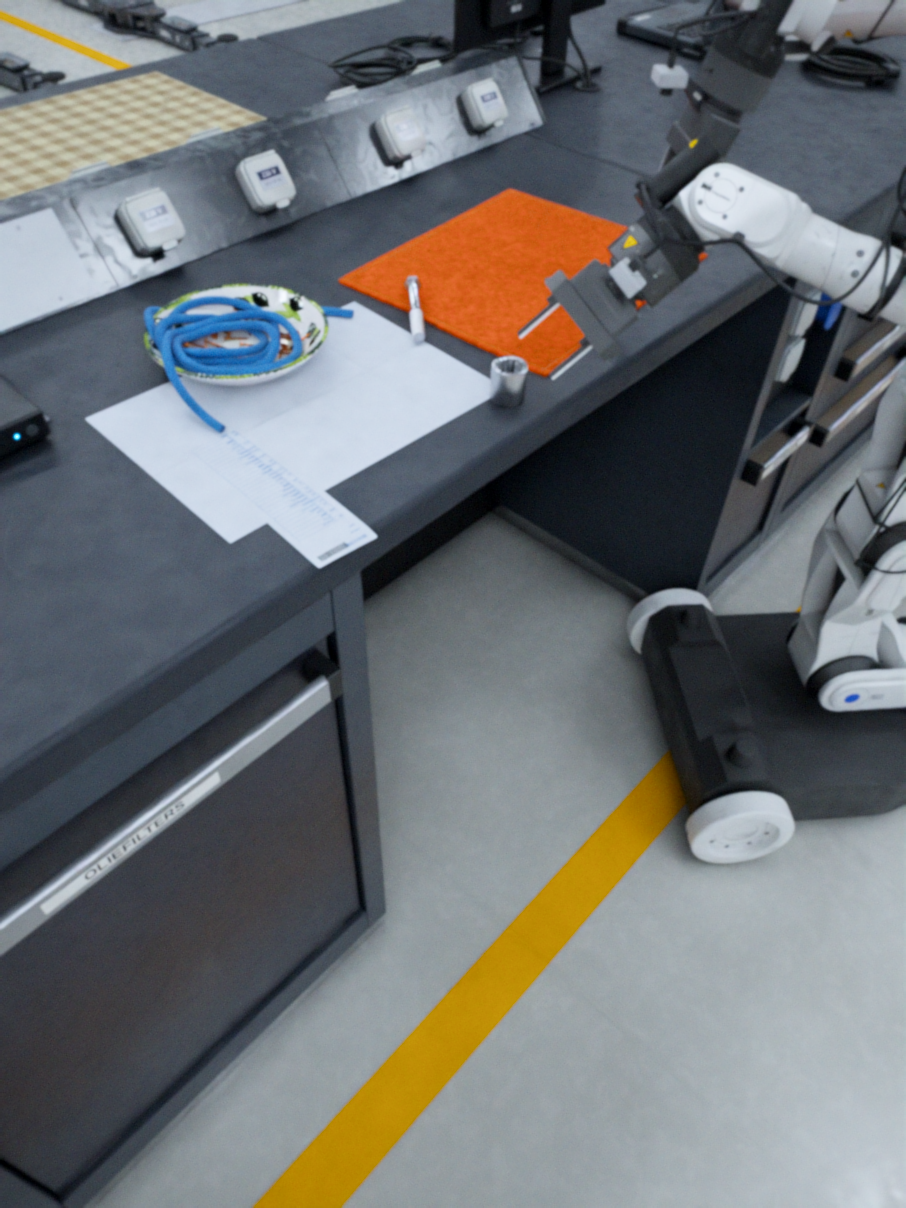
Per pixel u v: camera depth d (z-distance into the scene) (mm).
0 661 803
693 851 1716
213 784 927
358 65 1945
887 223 1728
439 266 1338
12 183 1502
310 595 911
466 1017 1556
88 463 1000
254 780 1065
